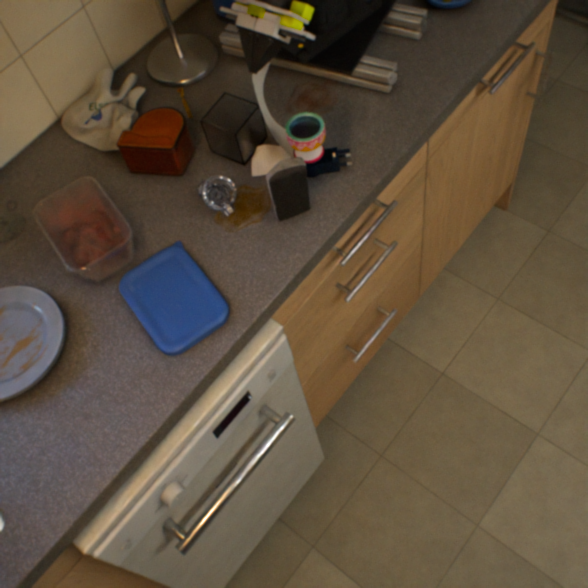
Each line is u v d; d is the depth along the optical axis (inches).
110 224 45.79
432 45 50.41
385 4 50.63
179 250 43.31
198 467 43.18
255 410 46.34
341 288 52.04
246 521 57.88
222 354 39.74
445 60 49.45
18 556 35.36
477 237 83.67
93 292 43.16
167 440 40.02
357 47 48.69
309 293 49.07
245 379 42.43
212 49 52.66
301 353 54.01
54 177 48.65
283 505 64.67
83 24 49.05
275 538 68.81
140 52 54.33
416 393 74.59
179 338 40.21
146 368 39.93
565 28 99.79
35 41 46.72
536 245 82.01
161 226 45.13
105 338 41.33
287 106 49.19
